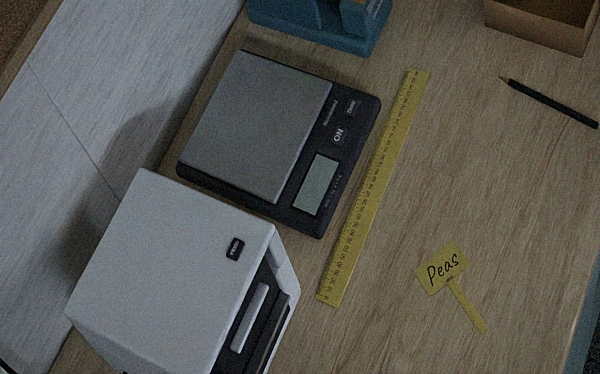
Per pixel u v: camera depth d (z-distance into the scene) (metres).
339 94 1.100
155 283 0.889
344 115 1.082
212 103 1.132
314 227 1.018
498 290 0.951
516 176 1.011
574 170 0.996
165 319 0.866
